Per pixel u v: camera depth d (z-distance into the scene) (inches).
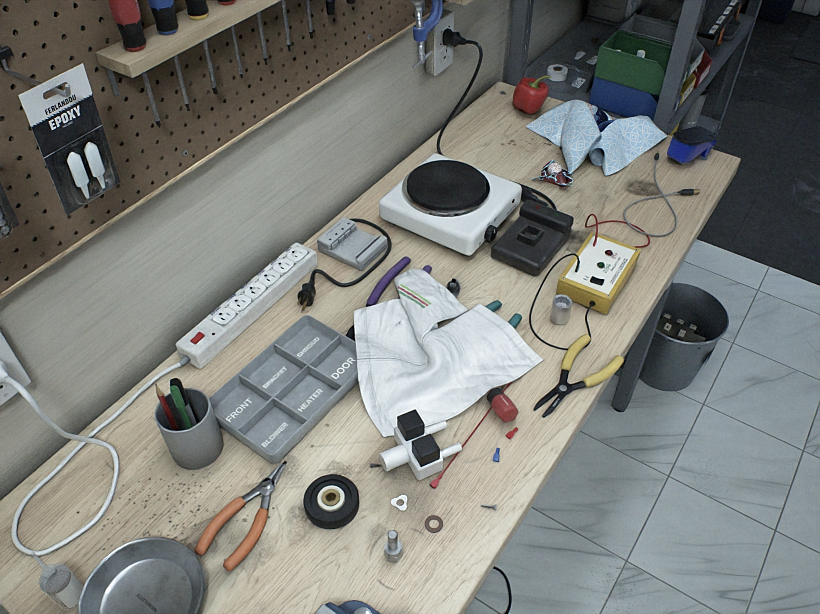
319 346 45.71
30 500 38.31
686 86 70.35
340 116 51.38
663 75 62.28
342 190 55.61
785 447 81.35
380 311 46.39
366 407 42.00
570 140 58.58
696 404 85.87
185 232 42.98
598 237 50.47
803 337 93.14
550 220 51.51
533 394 42.94
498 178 54.27
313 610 34.04
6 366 34.73
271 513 37.67
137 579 34.67
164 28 32.61
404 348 45.16
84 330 39.40
